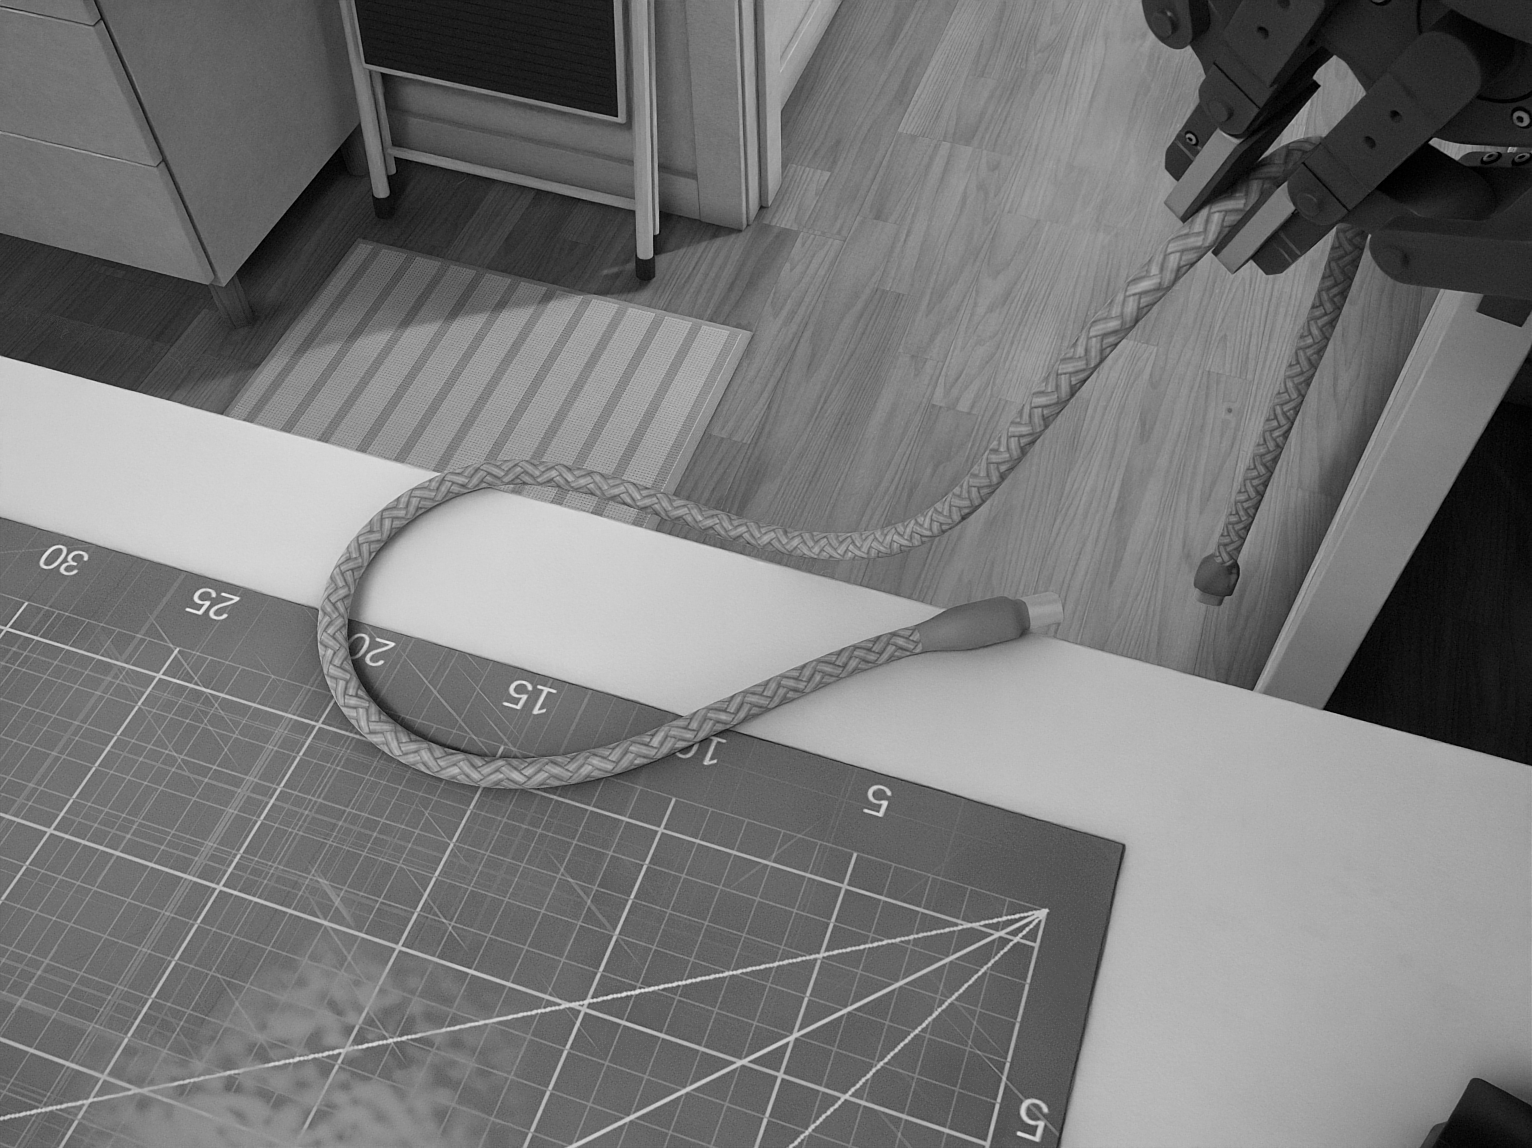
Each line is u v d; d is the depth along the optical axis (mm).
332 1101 338
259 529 441
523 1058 344
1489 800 389
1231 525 459
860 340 1910
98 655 410
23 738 395
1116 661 415
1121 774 393
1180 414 1836
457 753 384
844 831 380
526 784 381
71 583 425
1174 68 2265
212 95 1690
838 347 1902
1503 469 1785
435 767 382
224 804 383
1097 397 1852
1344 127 241
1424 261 256
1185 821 385
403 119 2077
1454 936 367
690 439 1798
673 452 1786
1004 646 418
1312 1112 341
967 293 1964
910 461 1787
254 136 1785
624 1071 343
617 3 1684
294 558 435
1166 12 265
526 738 395
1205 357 1895
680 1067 343
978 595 1669
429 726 397
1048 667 413
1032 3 2367
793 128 2172
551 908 367
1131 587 1677
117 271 1980
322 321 1917
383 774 389
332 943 361
